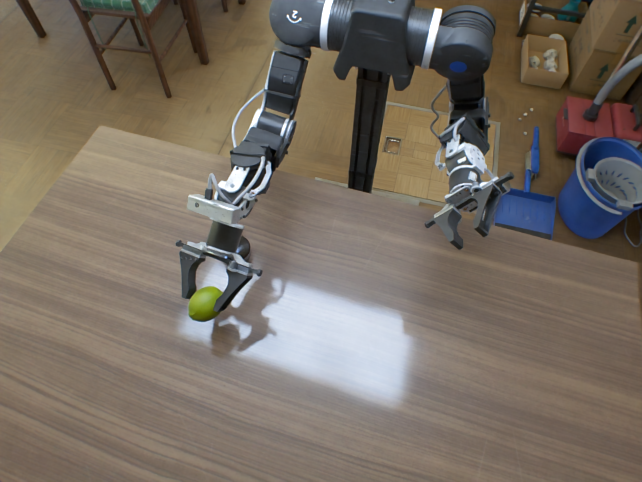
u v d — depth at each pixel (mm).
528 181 2036
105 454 763
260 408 805
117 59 2582
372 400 812
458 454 764
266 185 840
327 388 823
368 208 1034
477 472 750
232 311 902
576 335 875
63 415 796
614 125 2035
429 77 2496
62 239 991
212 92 2430
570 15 2510
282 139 863
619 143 1882
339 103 2384
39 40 2685
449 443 774
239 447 771
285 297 918
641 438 775
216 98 2405
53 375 834
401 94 2422
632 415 796
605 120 2063
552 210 1997
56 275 944
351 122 2310
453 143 841
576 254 971
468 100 945
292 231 1002
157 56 2196
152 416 797
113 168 1098
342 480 744
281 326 886
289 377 834
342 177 2120
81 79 2492
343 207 1036
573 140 2061
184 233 999
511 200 2047
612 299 915
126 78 2494
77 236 995
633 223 1986
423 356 854
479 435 780
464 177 766
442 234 998
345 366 844
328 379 832
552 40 2532
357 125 985
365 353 857
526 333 878
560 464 755
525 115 2330
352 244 984
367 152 1049
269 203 1042
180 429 785
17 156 2193
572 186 1896
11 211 2019
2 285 931
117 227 1007
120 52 2616
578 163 1837
